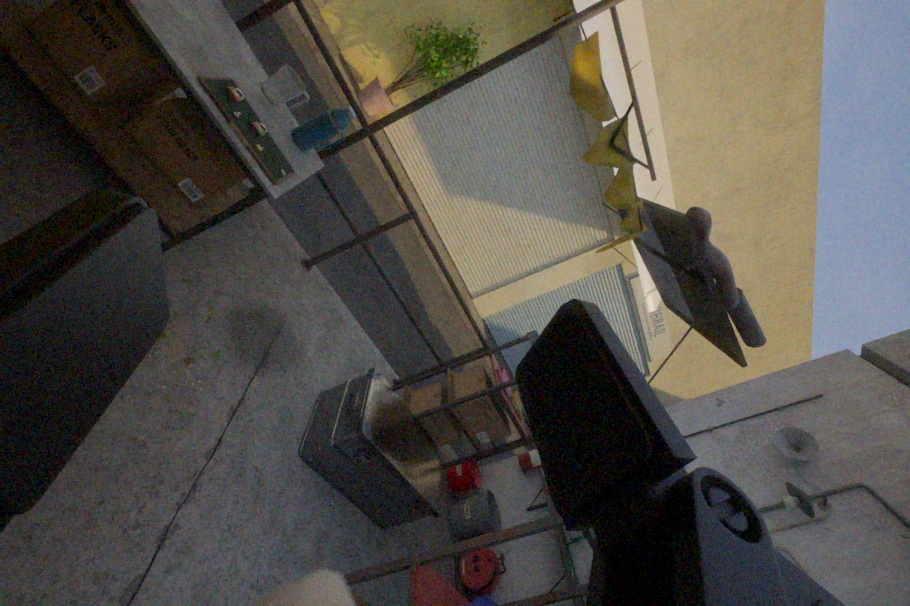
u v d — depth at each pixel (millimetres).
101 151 1166
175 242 1323
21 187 1041
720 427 2681
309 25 1685
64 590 808
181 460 1144
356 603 1365
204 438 1241
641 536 57
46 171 1118
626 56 2023
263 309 1770
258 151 1242
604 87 2144
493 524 2603
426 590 1209
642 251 3510
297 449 1610
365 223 3672
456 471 2998
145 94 1345
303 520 1486
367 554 1755
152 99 1416
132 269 57
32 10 1141
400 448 1776
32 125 1134
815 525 2054
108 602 865
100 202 53
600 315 81
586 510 68
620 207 2523
